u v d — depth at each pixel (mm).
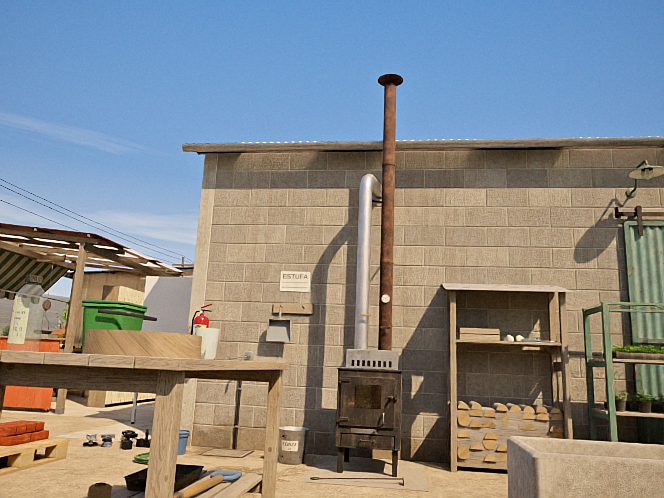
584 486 1751
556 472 1771
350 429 4171
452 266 5202
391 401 4160
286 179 5622
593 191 5174
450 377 4572
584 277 5013
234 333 5339
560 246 5103
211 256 5548
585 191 5183
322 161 5611
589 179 5204
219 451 4906
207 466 4204
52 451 4167
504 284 5095
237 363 2025
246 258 5493
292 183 5604
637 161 5180
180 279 6953
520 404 4716
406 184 5437
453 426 4483
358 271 4766
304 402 5105
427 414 4935
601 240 5065
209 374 2913
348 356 4589
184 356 1695
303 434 4485
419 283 5204
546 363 4895
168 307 6892
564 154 5289
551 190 5229
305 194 5558
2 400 1660
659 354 4208
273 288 5386
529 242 5154
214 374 2909
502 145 5156
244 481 2606
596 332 4895
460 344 5031
